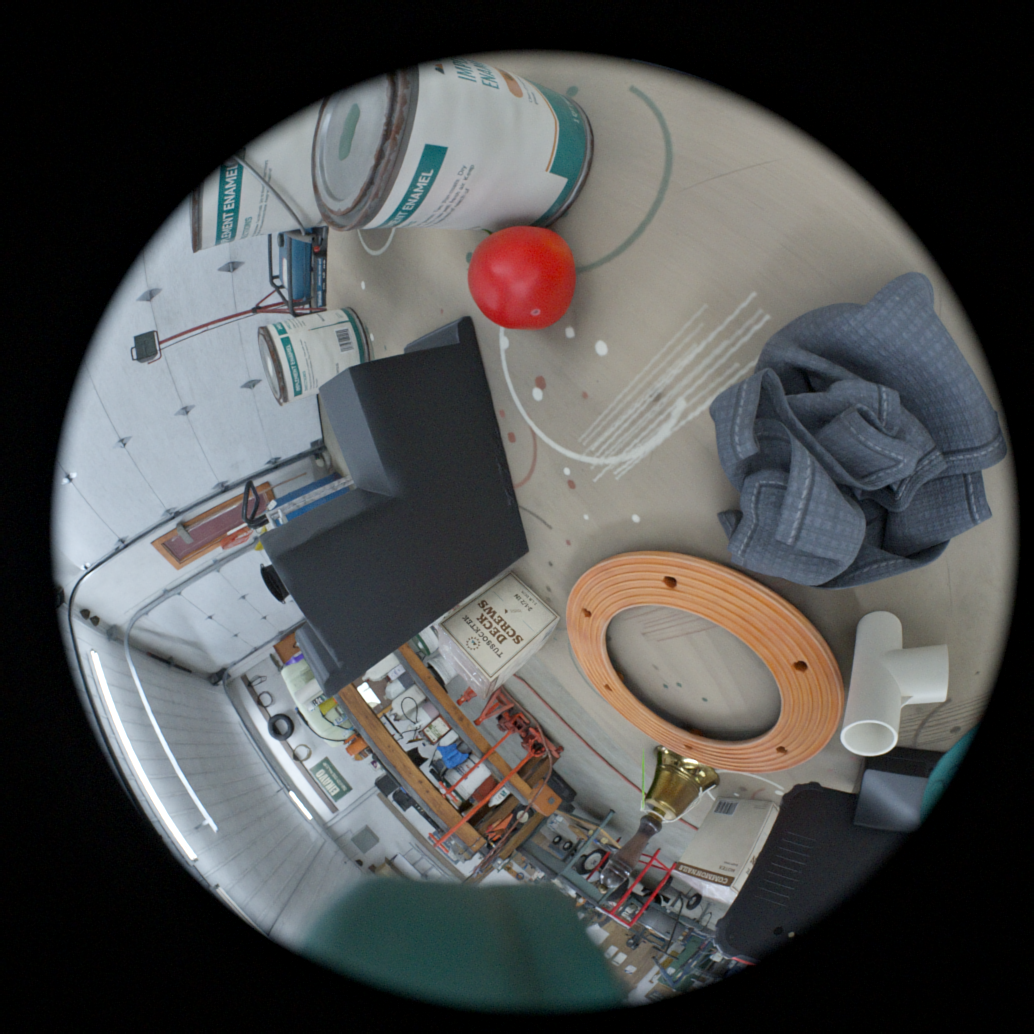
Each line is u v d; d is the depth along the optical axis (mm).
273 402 2638
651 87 89
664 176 123
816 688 180
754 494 141
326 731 2572
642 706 328
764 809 276
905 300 66
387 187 100
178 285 1271
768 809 272
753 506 143
